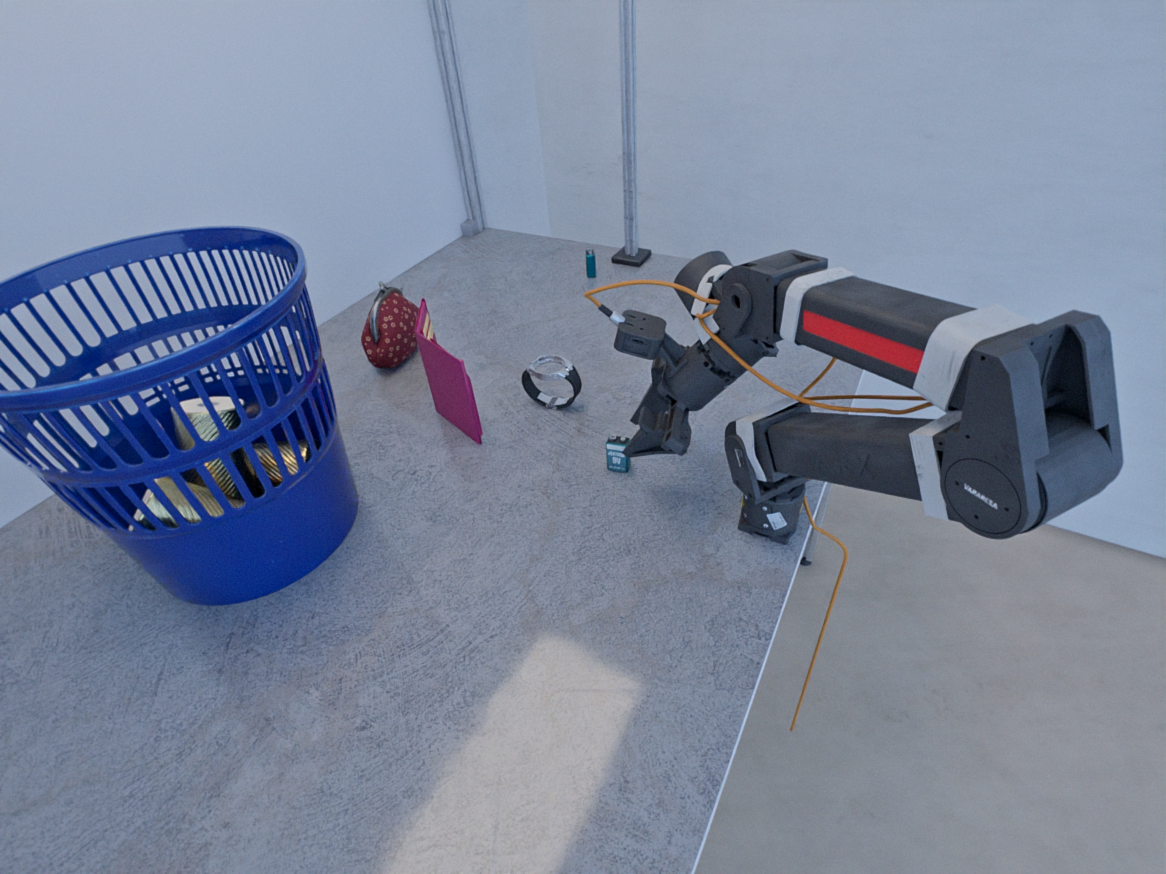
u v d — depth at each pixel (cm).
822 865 103.7
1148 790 108.9
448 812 48.5
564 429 83.4
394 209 118.1
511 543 68.9
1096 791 109.3
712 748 50.9
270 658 59.9
